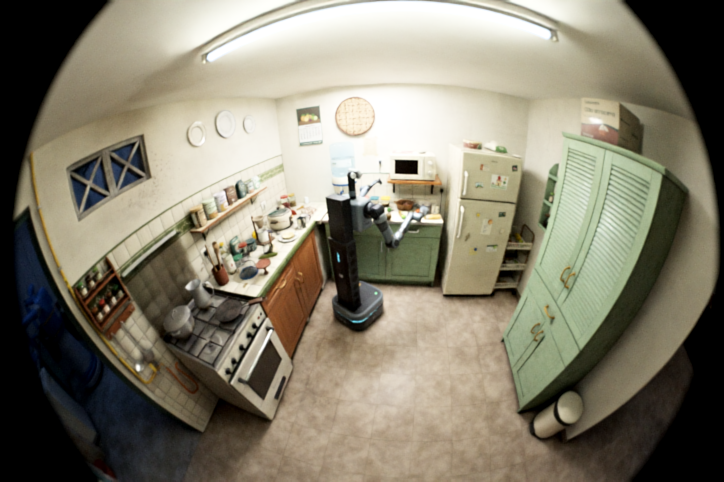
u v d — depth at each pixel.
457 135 2.145
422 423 1.307
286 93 1.984
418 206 2.457
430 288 2.645
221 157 1.555
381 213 1.658
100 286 0.520
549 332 1.071
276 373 1.441
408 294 2.587
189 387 1.105
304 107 2.219
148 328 0.871
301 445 1.166
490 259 2.108
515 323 1.601
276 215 2.069
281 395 1.498
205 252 1.442
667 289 0.312
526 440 0.942
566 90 0.880
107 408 0.702
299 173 2.660
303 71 1.239
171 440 0.869
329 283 2.835
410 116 2.133
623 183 0.483
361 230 1.754
